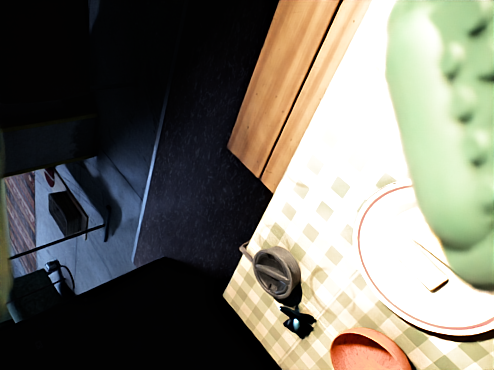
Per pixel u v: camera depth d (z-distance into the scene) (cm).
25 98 188.1
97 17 240.2
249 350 221.0
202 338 229.5
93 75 265.8
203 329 233.6
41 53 182.0
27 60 179.6
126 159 265.1
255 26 153.5
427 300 49.5
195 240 229.9
